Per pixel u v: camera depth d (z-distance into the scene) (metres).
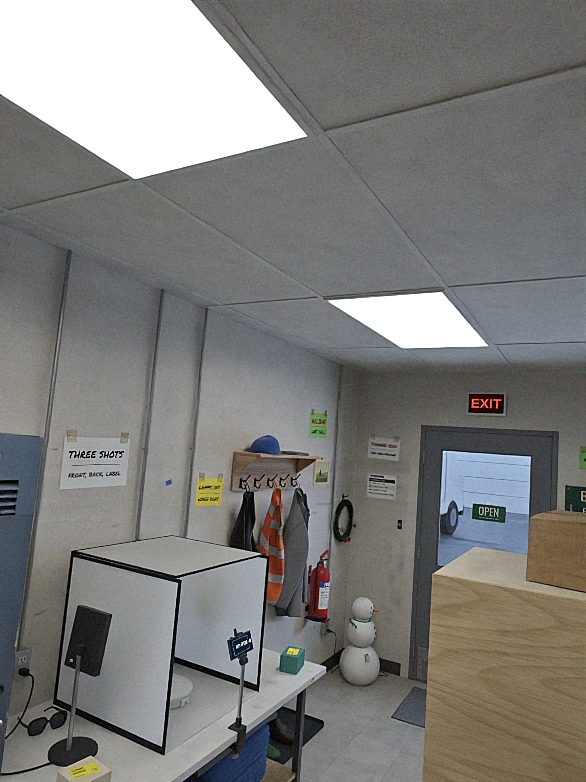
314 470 4.188
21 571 1.552
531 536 0.995
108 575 2.067
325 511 4.389
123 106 1.186
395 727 3.627
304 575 3.768
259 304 2.833
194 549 2.402
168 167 1.439
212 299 2.805
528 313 2.617
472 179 1.408
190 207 1.709
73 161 1.473
